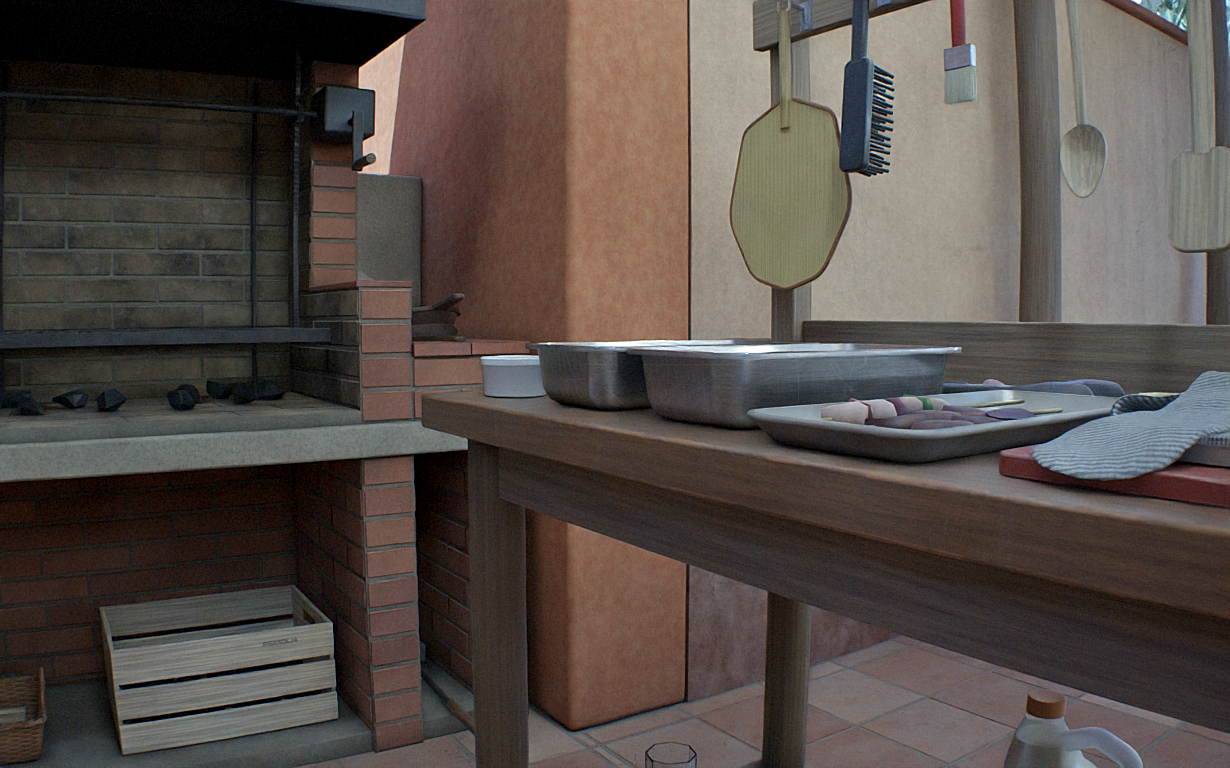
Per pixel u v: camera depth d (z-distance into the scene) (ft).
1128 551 1.367
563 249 6.856
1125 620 1.546
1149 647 1.504
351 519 6.704
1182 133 12.438
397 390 6.602
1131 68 11.478
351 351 6.561
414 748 6.722
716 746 6.796
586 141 6.827
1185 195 2.669
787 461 2.025
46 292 6.900
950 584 1.880
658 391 2.736
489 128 7.826
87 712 6.574
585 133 6.819
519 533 3.686
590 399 3.075
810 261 4.183
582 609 7.012
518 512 3.677
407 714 6.730
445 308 7.364
